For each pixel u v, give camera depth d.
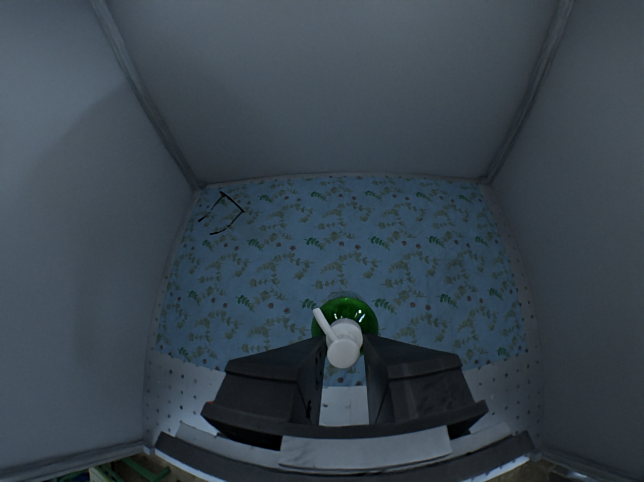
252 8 0.260
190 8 0.219
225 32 0.305
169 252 0.651
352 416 0.376
